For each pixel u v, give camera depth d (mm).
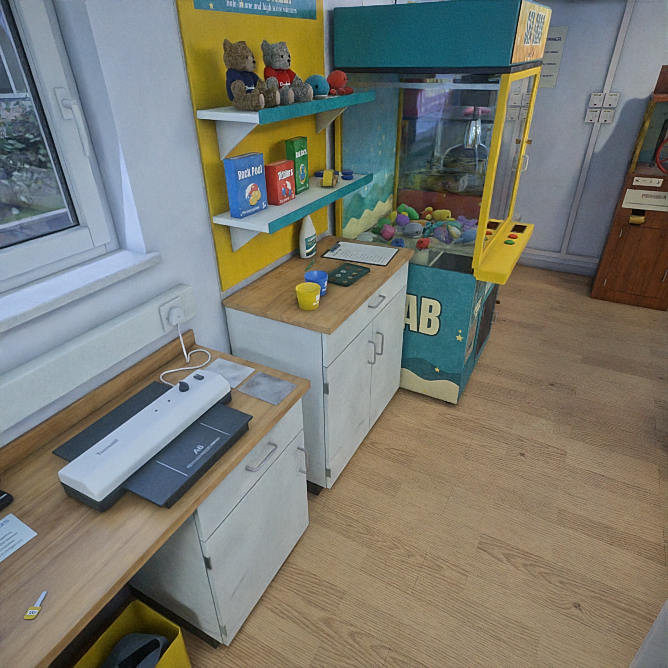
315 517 2020
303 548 1896
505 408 2622
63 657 1545
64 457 1202
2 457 1193
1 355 1145
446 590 1749
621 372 2906
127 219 1416
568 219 4005
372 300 1964
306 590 1752
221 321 1842
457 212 3003
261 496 1479
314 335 1671
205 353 1664
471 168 3308
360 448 2365
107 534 1046
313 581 1781
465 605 1703
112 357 1365
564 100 3649
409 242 2612
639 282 3555
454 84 1924
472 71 1844
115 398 1453
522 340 3232
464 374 2605
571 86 3591
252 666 1546
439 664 1546
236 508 1360
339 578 1789
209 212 1638
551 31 3500
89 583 953
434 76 2596
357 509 2053
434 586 1762
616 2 3279
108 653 1429
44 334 1224
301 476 1717
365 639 1609
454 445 2379
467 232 2535
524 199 4093
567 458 2303
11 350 1162
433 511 2042
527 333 3311
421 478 2198
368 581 1779
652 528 1975
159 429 1209
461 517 2016
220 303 1811
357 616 1672
